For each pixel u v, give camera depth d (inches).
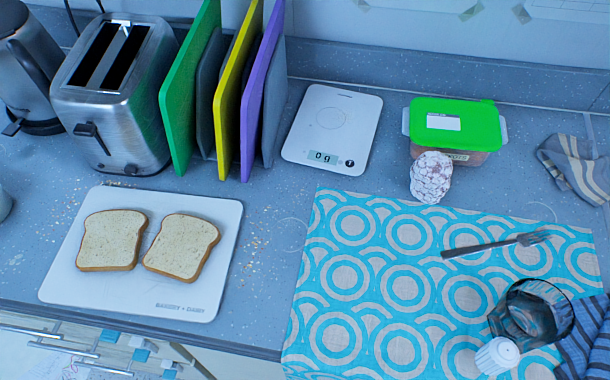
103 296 27.92
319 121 35.45
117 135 29.12
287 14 35.09
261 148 31.58
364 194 32.35
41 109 34.17
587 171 31.95
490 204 31.78
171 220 30.21
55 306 28.07
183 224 30.03
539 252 29.63
